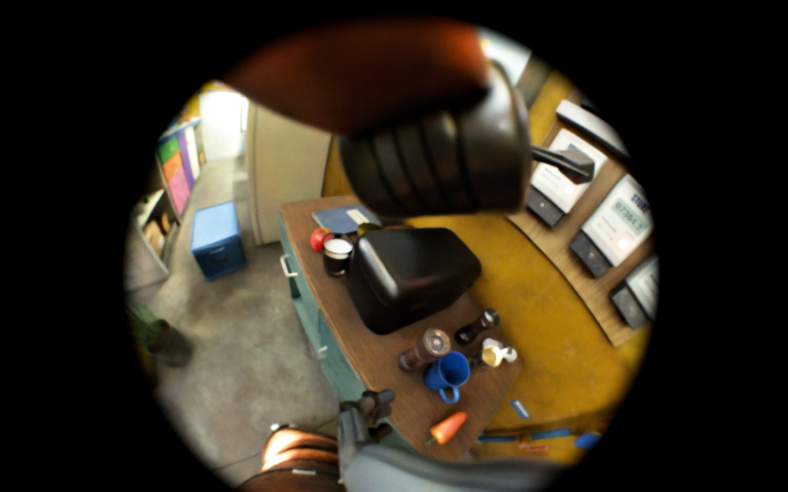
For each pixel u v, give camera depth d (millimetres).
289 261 680
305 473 200
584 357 338
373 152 57
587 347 330
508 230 478
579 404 340
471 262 458
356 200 828
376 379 367
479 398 393
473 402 382
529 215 402
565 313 384
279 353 974
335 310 446
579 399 342
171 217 1055
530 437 462
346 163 63
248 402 707
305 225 609
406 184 60
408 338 459
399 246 399
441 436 278
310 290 493
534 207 355
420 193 62
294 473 192
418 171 54
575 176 71
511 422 579
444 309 562
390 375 382
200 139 1714
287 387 862
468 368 356
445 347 302
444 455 277
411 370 367
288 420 738
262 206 1160
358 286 423
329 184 1288
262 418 685
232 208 1182
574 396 358
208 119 1641
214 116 1679
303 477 184
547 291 422
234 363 808
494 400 396
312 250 546
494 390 418
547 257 403
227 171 2087
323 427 782
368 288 381
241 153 2590
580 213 289
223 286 1072
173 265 942
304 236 573
